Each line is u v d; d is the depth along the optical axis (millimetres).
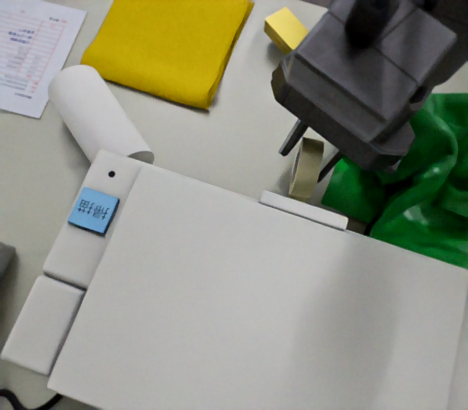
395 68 132
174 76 406
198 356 228
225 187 385
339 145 297
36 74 414
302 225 250
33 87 410
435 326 234
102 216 253
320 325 233
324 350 230
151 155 362
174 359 227
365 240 248
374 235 347
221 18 430
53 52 422
